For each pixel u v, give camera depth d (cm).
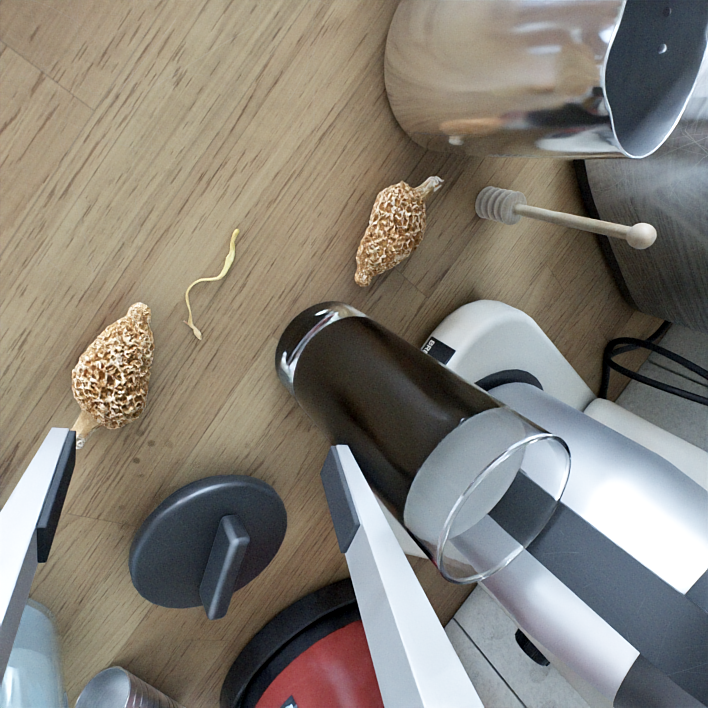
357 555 13.4
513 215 28.6
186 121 19.9
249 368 26.6
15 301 19.4
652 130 19.4
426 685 10.0
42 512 10.7
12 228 18.3
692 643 16.0
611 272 41.9
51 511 10.9
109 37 17.4
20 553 9.7
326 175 24.1
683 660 16.0
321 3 20.6
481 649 51.3
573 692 44.6
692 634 16.1
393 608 11.3
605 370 48.1
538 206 33.3
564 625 23.0
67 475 12.5
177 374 24.5
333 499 15.0
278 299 25.7
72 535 25.2
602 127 16.2
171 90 19.1
